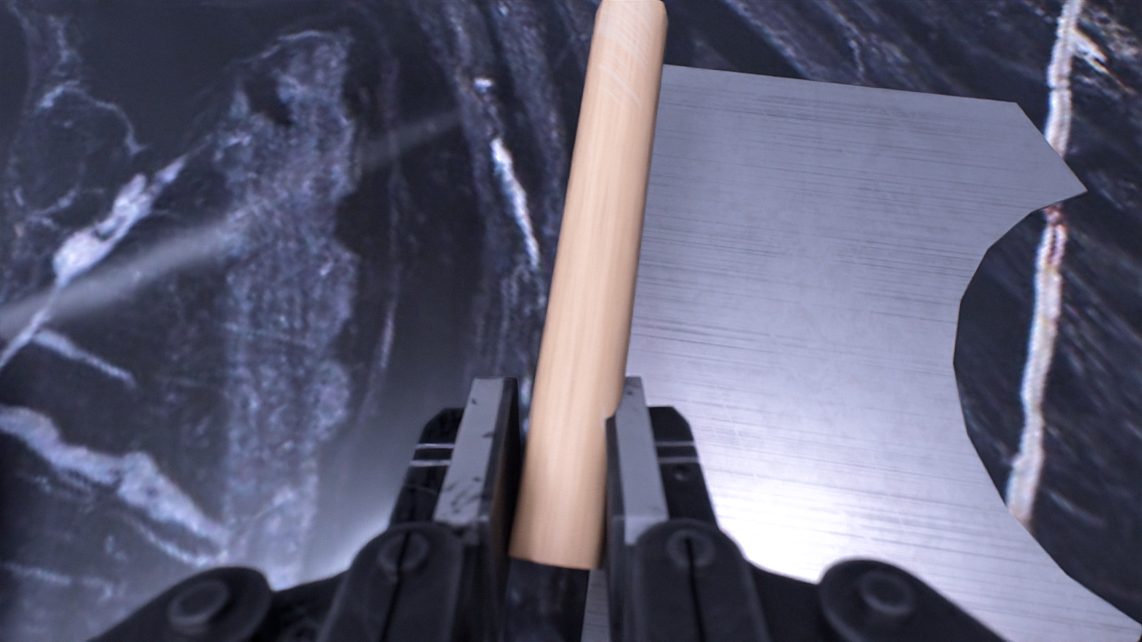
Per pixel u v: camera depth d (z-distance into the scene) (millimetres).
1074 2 173
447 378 140
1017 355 142
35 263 148
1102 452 135
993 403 139
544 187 155
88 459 134
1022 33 170
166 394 139
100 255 149
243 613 63
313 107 162
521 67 166
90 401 138
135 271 148
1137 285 147
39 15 171
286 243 150
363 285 147
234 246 150
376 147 159
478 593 77
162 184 155
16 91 163
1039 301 146
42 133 159
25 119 161
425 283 147
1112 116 162
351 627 61
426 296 146
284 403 138
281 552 129
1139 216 153
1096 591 127
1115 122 161
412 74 165
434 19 171
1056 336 143
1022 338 143
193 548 129
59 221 152
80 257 149
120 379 140
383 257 149
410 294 146
